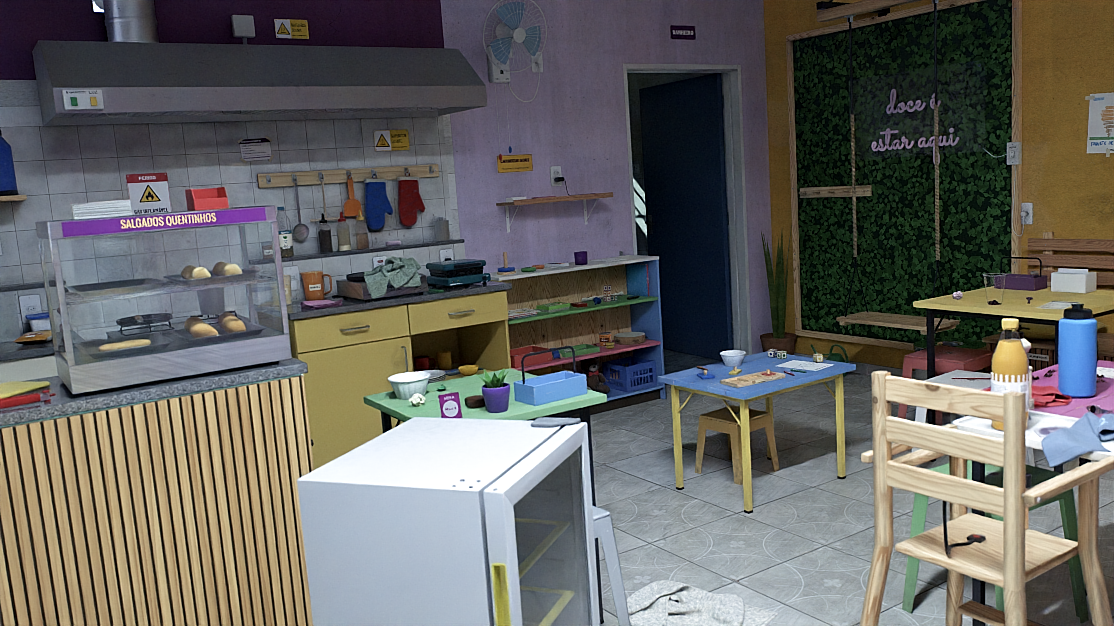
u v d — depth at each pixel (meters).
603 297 5.699
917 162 5.586
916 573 2.871
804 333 6.496
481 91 4.662
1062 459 2.015
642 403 5.778
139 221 2.381
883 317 5.336
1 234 4.059
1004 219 5.180
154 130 4.363
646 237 7.857
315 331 4.255
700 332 7.014
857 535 3.528
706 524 3.741
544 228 5.609
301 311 4.211
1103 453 1.957
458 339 5.303
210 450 2.479
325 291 4.742
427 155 5.138
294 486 2.607
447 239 5.124
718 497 4.041
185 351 2.470
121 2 4.042
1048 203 4.982
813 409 5.363
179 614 2.464
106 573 2.356
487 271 5.418
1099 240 4.750
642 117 7.303
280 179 4.689
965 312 4.059
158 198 4.394
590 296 5.826
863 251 6.010
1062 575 3.085
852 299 6.132
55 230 2.279
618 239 5.922
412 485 1.767
